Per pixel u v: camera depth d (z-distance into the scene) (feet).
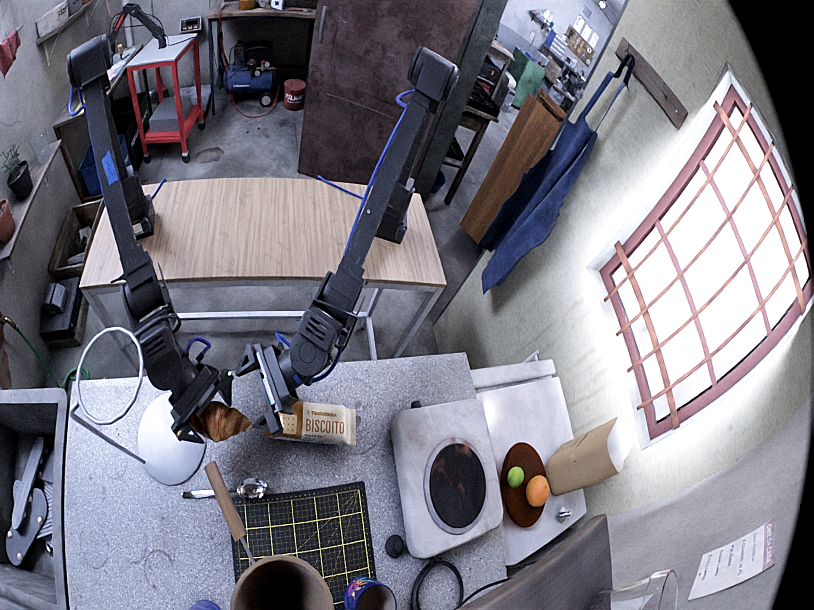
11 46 1.548
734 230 0.711
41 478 2.185
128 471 1.825
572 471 2.216
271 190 3.148
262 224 2.951
